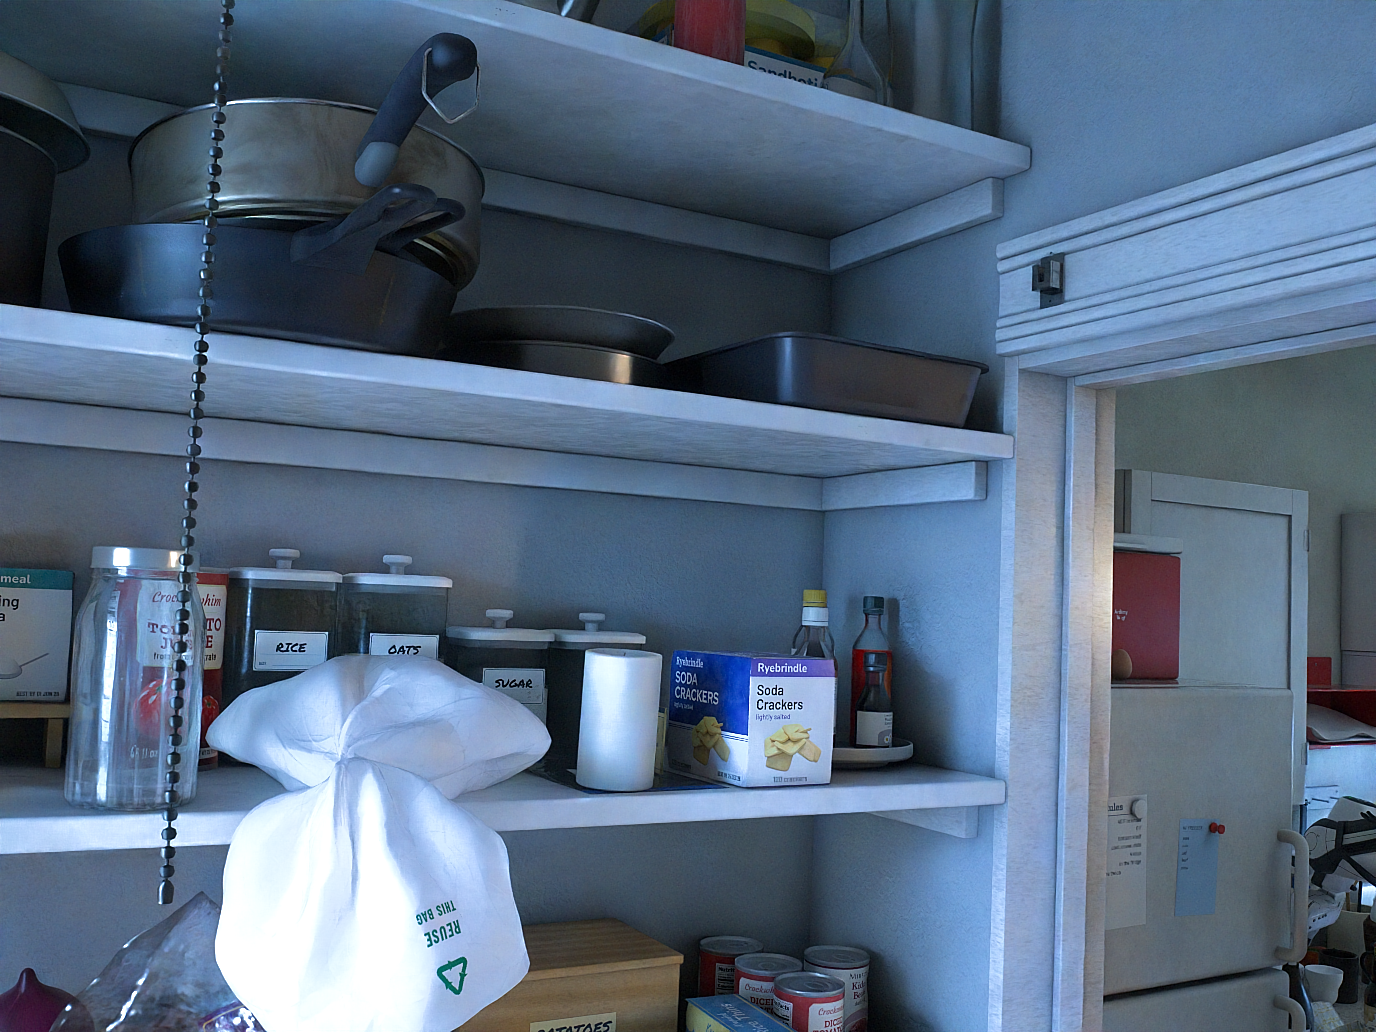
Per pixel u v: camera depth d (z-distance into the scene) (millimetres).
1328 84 1012
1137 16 1195
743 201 1453
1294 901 2197
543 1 1220
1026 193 1312
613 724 1092
